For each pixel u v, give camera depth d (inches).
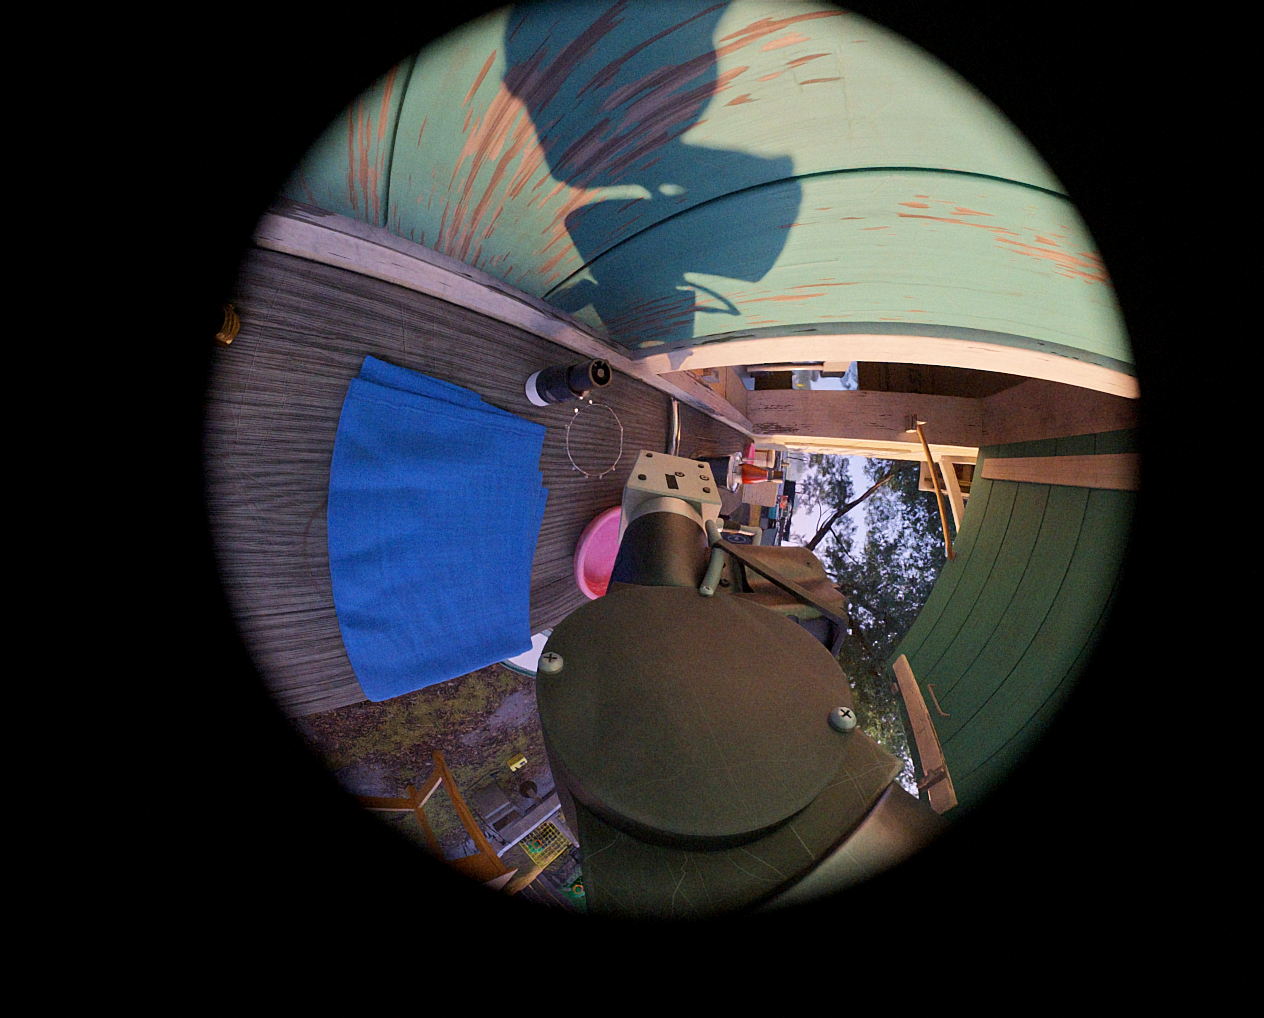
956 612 11.96
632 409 11.96
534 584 7.19
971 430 17.05
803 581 3.34
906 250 2.19
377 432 2.88
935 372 45.27
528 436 6.95
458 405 4.82
